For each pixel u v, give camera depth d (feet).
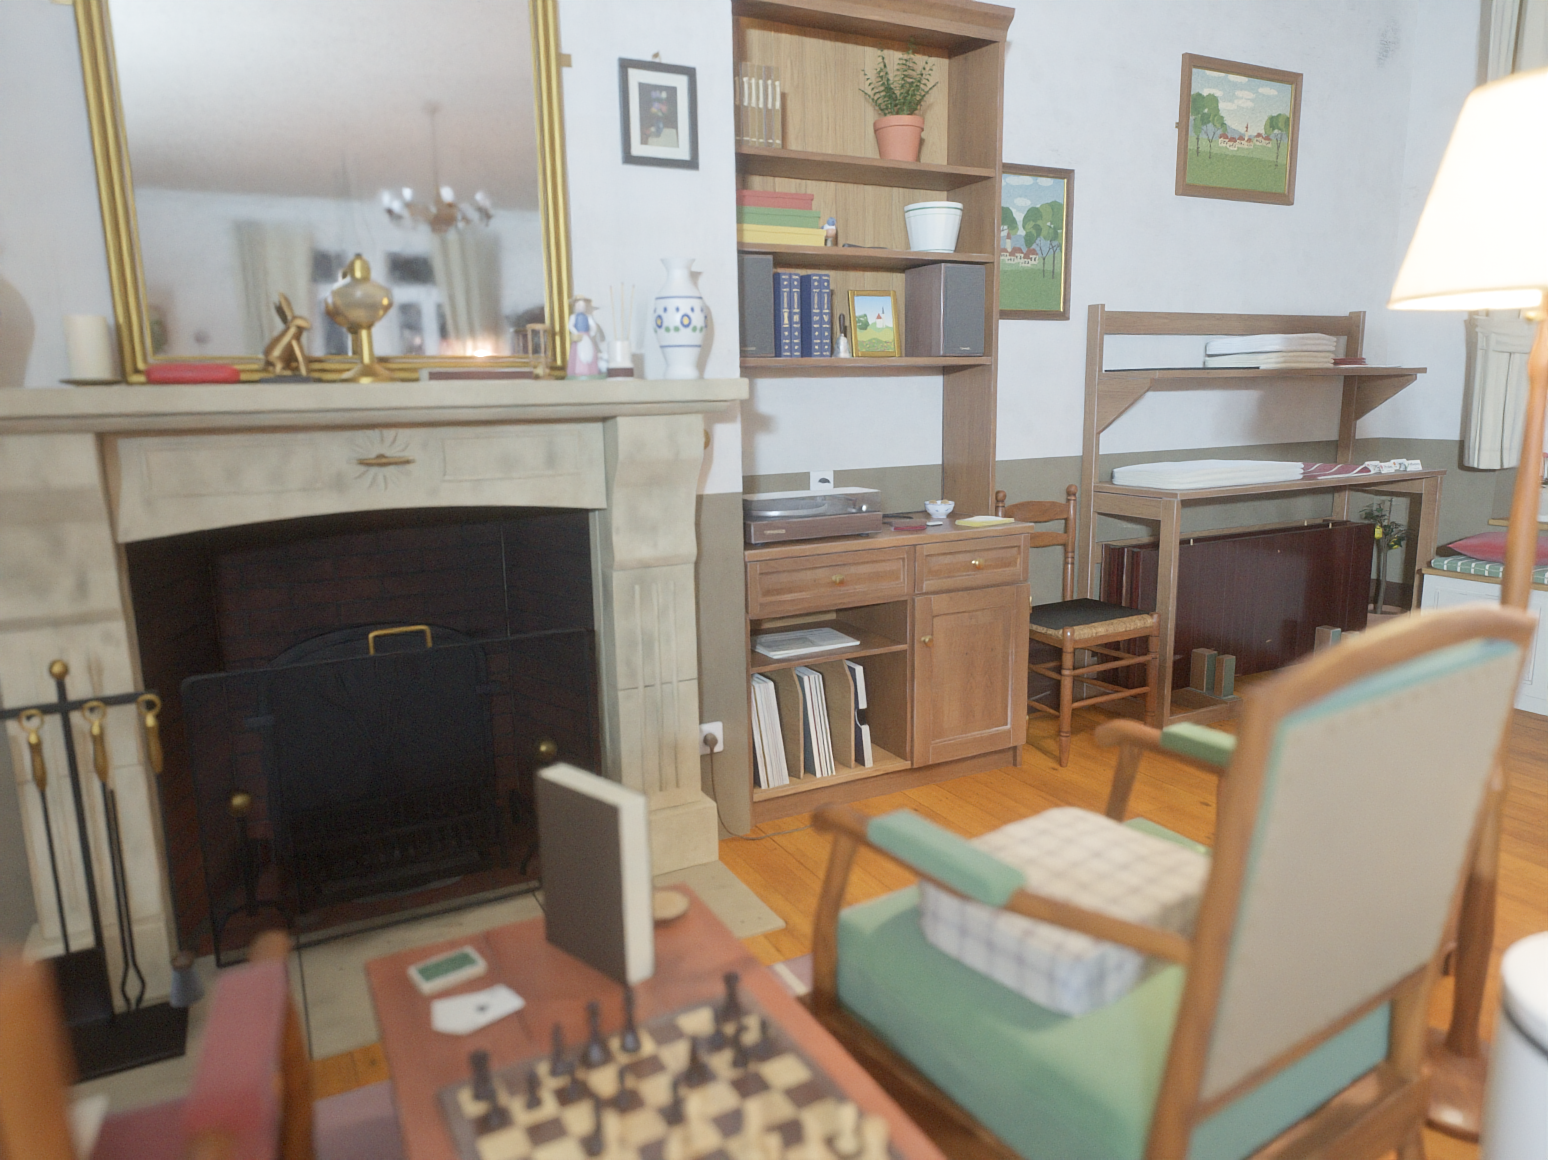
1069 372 12.236
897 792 10.327
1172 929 4.549
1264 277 13.494
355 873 7.497
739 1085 3.850
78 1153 1.803
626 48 7.843
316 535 8.711
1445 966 6.999
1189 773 10.682
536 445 7.698
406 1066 4.077
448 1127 3.677
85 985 6.357
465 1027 4.287
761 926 7.739
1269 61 12.934
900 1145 3.603
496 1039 4.237
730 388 7.800
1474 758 3.930
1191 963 3.305
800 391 10.636
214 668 8.400
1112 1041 4.043
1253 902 3.246
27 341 6.443
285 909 7.305
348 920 7.525
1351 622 14.156
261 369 6.715
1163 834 7.223
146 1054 6.278
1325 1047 4.273
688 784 8.705
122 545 6.911
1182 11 12.167
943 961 4.654
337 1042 6.444
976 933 4.567
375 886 8.311
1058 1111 3.869
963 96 10.618
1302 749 3.135
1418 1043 4.444
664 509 8.142
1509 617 3.738
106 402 6.010
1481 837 5.582
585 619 8.738
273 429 6.878
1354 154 13.918
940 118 10.835
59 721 6.557
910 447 11.367
